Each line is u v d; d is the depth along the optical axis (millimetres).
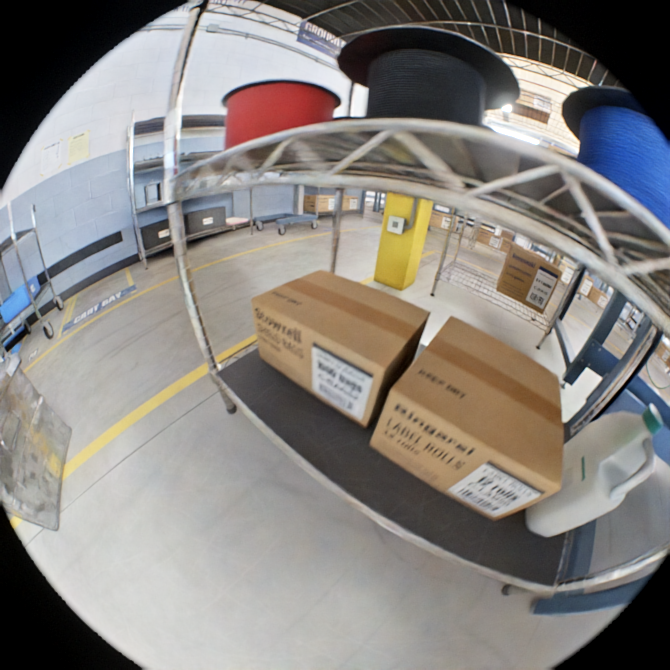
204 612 171
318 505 425
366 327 379
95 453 344
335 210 562
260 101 137
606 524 254
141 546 230
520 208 185
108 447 379
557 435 227
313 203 2777
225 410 582
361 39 55
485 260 2521
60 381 452
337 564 323
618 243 77
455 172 153
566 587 102
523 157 54
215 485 415
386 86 92
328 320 384
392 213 1081
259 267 1407
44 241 532
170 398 571
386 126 62
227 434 526
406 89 87
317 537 367
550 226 234
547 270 912
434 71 69
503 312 1309
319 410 431
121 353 666
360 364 330
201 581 229
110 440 396
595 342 587
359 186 85
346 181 86
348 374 357
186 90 819
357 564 326
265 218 2270
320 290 469
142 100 564
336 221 582
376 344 347
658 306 123
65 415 369
